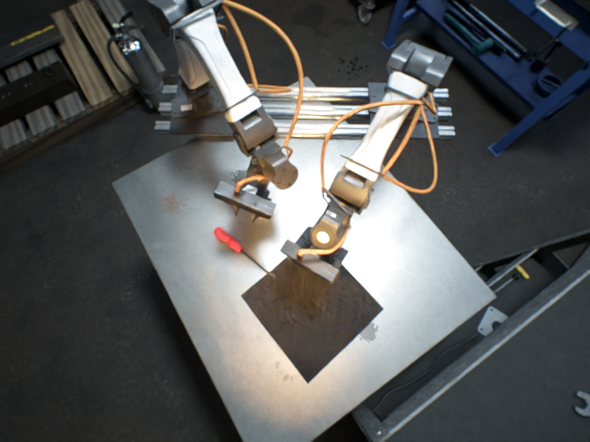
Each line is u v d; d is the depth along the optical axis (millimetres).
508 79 1780
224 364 741
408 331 756
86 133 1985
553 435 655
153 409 1468
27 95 1803
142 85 1771
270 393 719
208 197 884
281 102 986
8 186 1873
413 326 759
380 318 767
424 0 2000
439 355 1073
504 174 1826
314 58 2145
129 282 1667
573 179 1806
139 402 1479
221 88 557
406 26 2222
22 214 1811
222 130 914
